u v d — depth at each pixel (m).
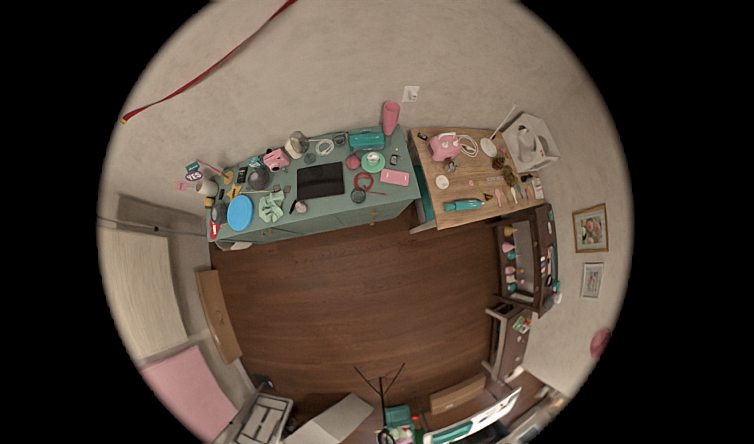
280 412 1.127
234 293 1.602
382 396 1.125
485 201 0.933
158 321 0.445
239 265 1.641
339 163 0.888
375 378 1.415
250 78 0.401
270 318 1.576
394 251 1.656
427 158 0.962
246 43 0.239
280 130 0.790
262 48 0.294
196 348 0.742
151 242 0.597
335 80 0.562
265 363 1.497
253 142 0.800
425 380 1.473
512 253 1.381
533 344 0.964
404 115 0.877
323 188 0.873
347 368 1.511
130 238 0.343
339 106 0.734
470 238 1.664
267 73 0.416
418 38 0.363
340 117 0.821
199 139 0.553
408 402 1.424
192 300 1.151
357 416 1.070
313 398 1.437
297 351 1.532
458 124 0.981
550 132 0.690
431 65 0.503
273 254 1.656
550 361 0.581
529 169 0.896
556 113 0.529
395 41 0.385
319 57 0.423
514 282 1.404
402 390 1.459
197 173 0.612
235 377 1.220
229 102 0.461
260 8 0.122
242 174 0.879
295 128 0.815
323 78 0.536
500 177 0.952
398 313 1.587
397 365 1.512
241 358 1.490
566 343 0.470
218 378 0.938
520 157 0.971
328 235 1.676
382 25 0.309
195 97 0.317
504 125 0.935
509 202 0.932
